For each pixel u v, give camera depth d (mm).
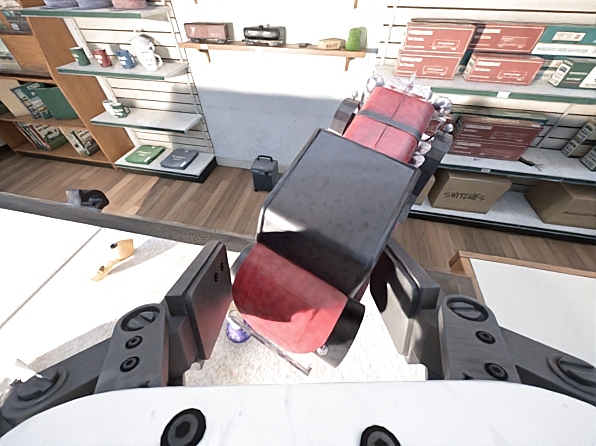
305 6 1305
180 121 1832
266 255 94
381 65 1411
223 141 2099
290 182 88
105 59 1558
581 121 1421
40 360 321
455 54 1148
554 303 410
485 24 1135
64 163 2316
